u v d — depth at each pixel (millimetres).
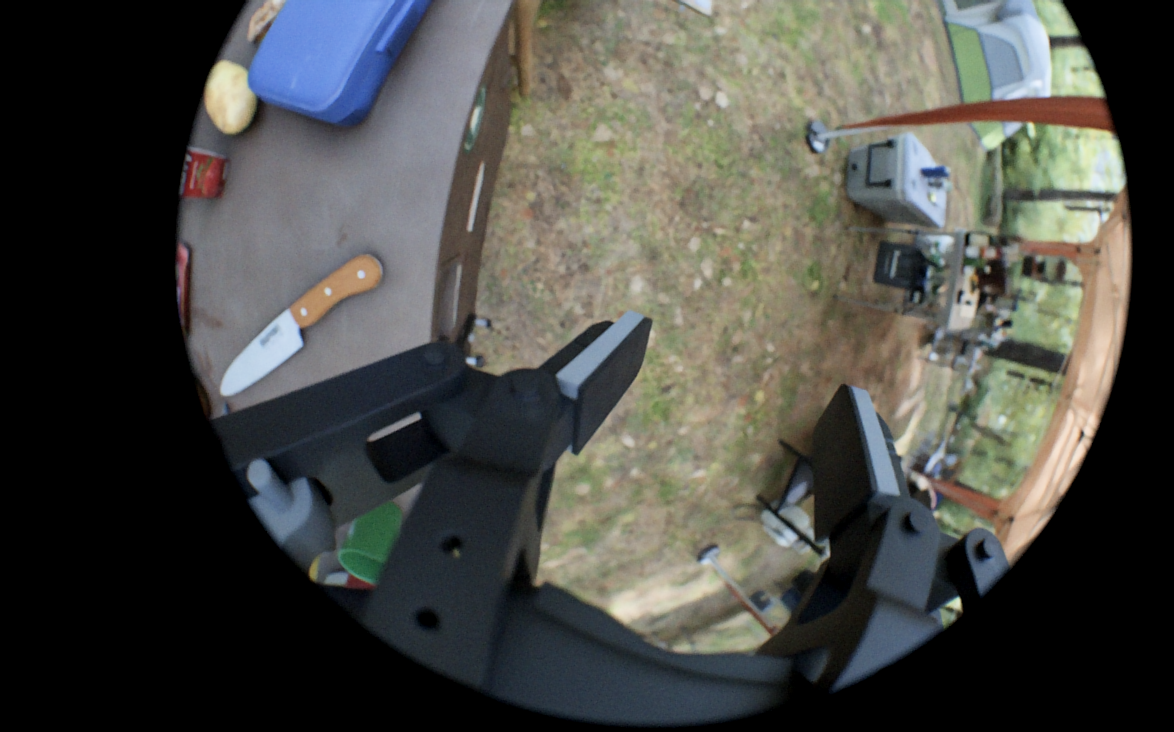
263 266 169
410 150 238
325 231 205
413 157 240
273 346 169
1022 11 2035
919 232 1414
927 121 1035
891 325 2412
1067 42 2463
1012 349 4508
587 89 1119
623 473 1343
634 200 1245
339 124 185
